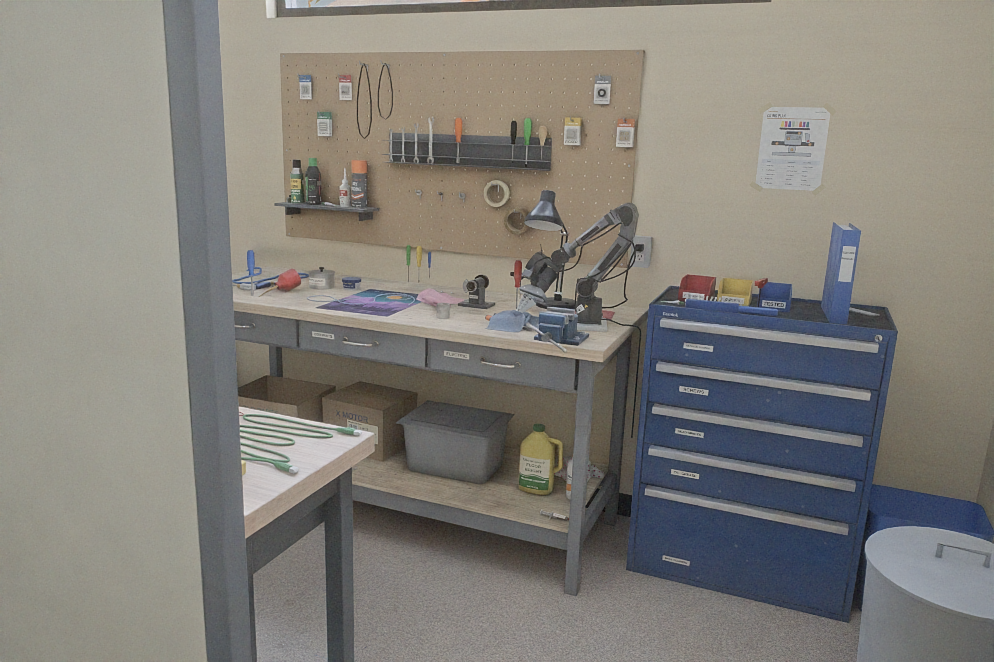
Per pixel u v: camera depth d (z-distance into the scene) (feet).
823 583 8.376
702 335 8.292
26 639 4.660
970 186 8.227
